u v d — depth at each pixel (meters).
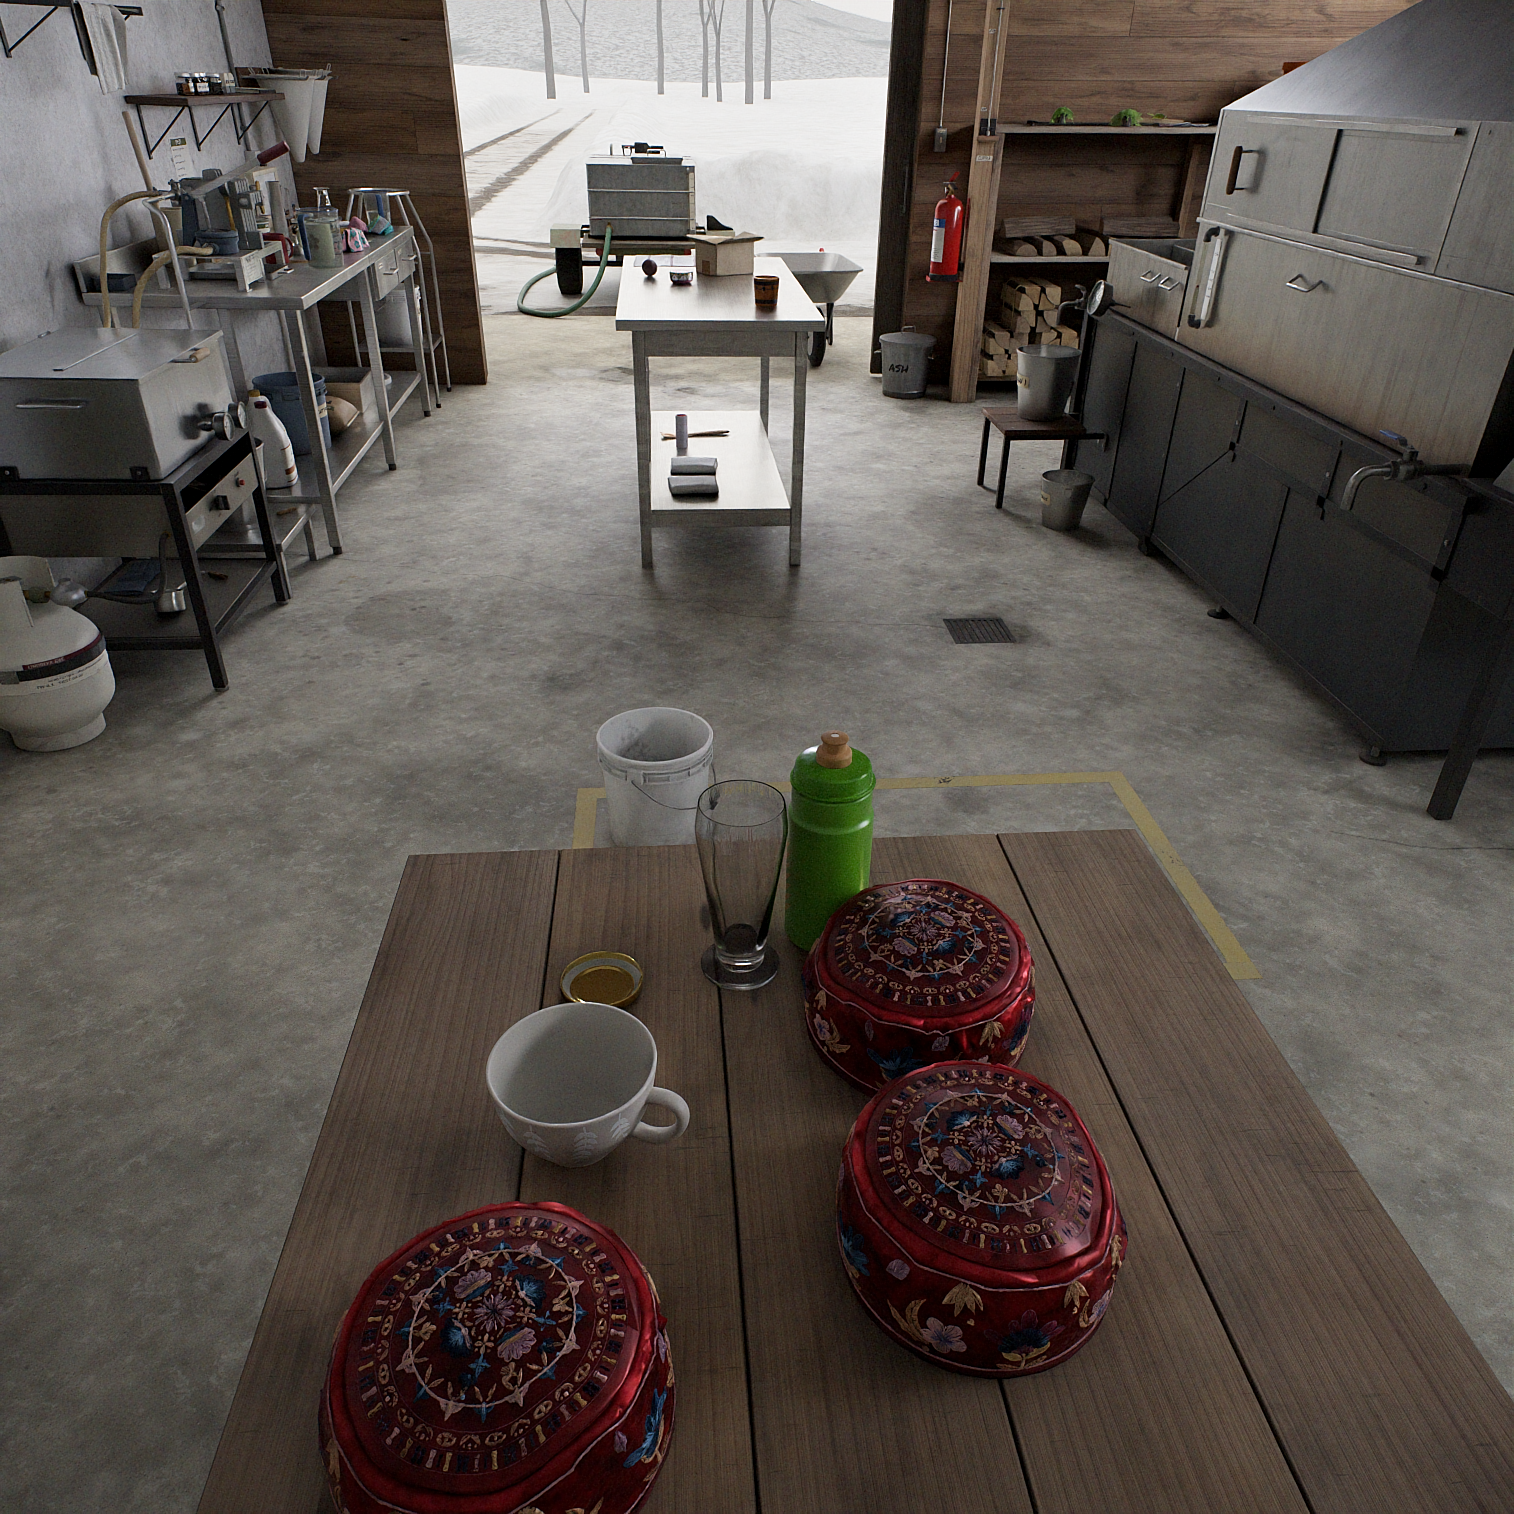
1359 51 3.228
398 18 5.698
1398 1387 0.699
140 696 3.250
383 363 6.480
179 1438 1.508
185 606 3.400
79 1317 1.650
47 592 2.869
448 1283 0.645
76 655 2.887
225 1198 1.819
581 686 3.355
